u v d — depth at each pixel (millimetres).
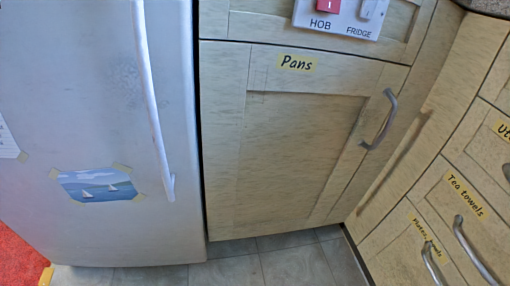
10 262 483
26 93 204
